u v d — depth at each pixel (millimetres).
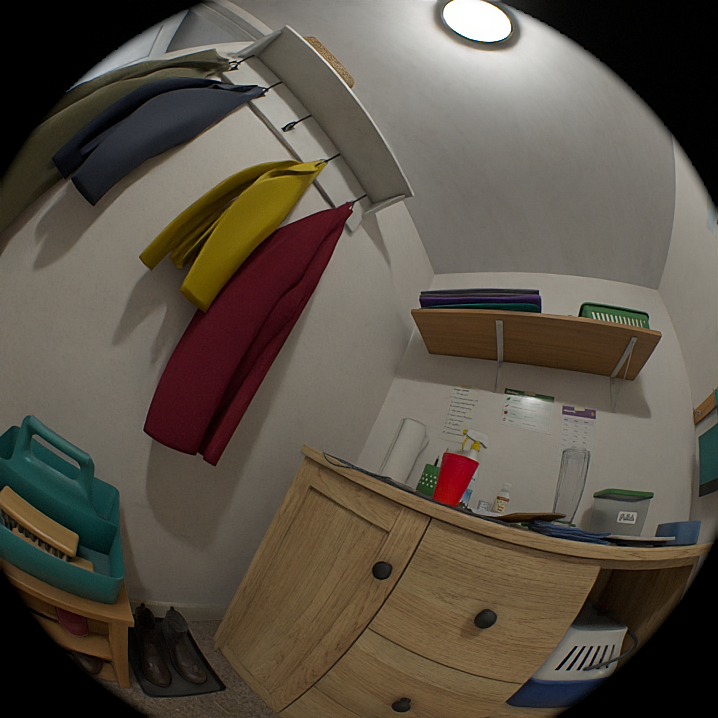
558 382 640
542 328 572
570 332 507
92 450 244
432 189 846
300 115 429
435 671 123
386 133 653
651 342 274
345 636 229
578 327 471
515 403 710
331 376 762
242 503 543
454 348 917
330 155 569
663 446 228
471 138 518
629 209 267
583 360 546
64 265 154
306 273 476
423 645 172
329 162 574
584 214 482
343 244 717
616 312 388
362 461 926
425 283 1246
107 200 182
